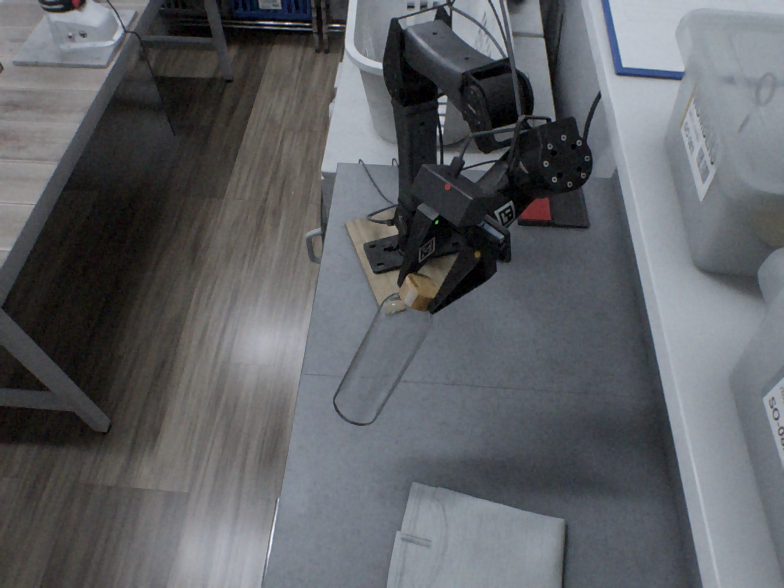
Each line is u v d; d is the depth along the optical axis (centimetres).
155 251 232.2
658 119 55.6
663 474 91.6
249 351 207.0
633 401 98.6
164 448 186.9
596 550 85.2
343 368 101.9
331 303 109.5
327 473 91.5
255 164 260.2
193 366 203.5
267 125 275.0
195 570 166.7
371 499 89.3
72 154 159.4
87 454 185.6
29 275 225.3
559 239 118.5
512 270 114.0
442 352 103.8
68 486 179.8
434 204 56.8
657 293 44.2
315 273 226.4
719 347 41.6
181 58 304.8
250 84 292.5
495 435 95.2
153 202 247.1
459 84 67.6
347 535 86.3
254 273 226.3
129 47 184.8
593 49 64.4
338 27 321.3
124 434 189.4
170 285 222.9
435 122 91.2
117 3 195.2
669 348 41.6
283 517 87.7
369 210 122.7
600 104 145.5
